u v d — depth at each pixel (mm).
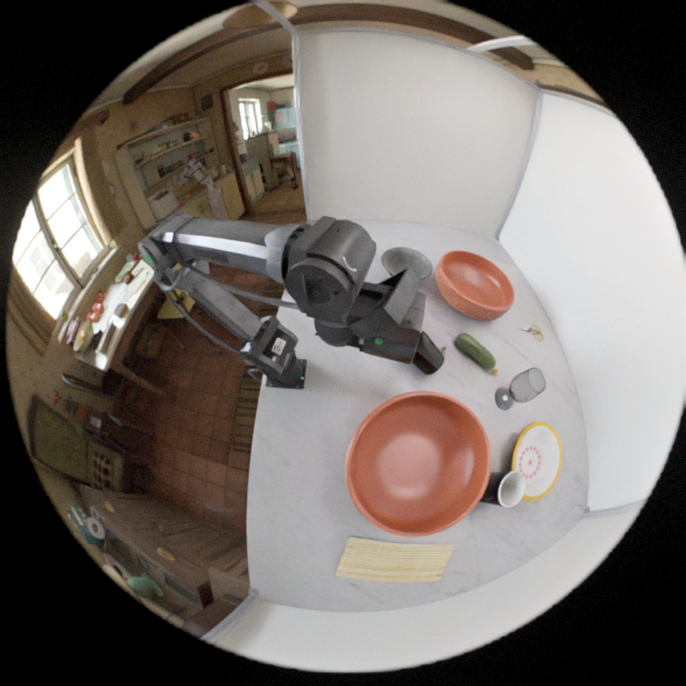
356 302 200
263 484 352
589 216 305
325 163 706
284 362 384
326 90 421
